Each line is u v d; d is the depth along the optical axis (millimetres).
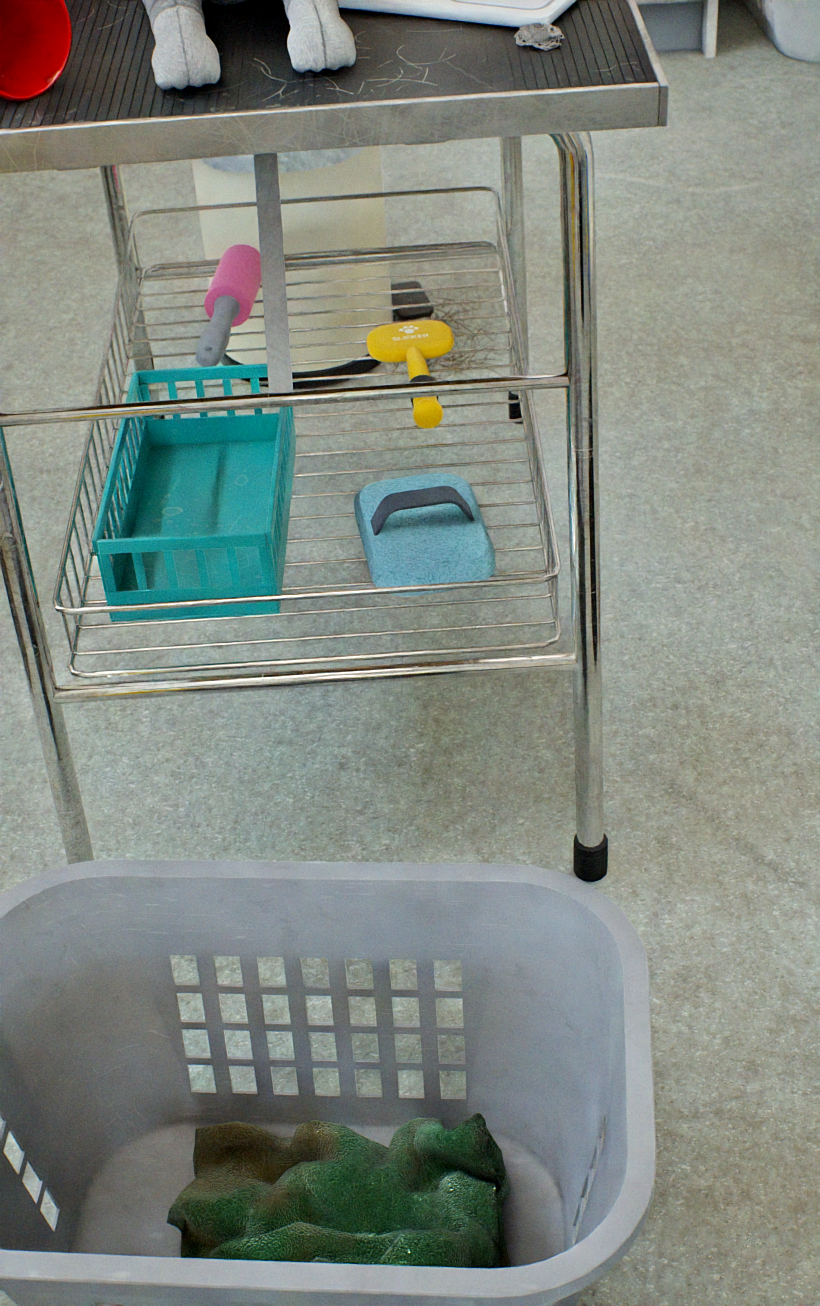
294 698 1846
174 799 1738
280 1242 1276
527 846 1661
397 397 1321
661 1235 1334
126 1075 1397
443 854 1659
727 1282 1299
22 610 1420
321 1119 1421
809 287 2468
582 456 1350
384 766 1758
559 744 1768
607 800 1702
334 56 1123
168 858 1676
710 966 1535
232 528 1633
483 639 1903
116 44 1212
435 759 1761
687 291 2478
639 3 3102
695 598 1937
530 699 1823
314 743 1790
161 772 1770
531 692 1831
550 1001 1317
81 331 2492
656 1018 1495
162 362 2409
